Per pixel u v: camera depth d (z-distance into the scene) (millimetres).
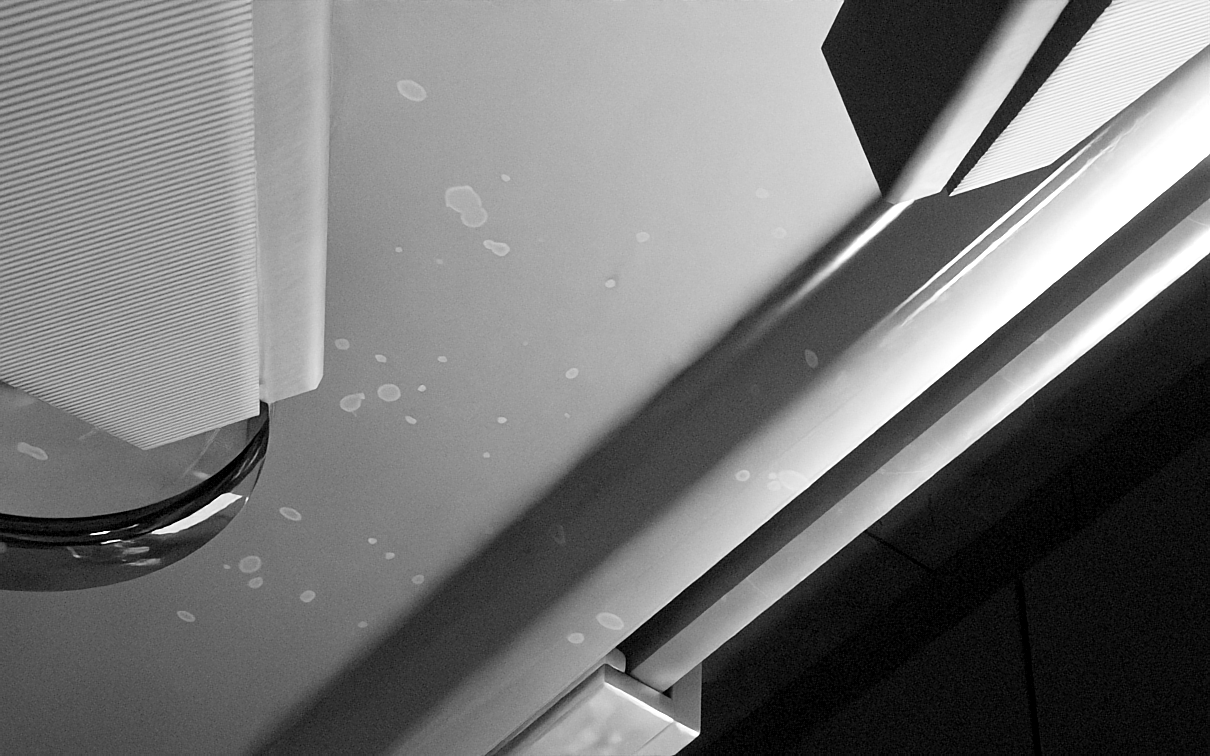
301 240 62
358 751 487
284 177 57
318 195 59
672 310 427
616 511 448
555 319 429
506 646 464
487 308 428
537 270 423
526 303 427
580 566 453
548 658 464
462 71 399
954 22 68
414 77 401
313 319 68
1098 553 1572
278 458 451
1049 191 396
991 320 412
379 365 437
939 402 468
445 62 399
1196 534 1504
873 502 479
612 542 448
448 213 417
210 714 493
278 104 53
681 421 439
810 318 422
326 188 59
